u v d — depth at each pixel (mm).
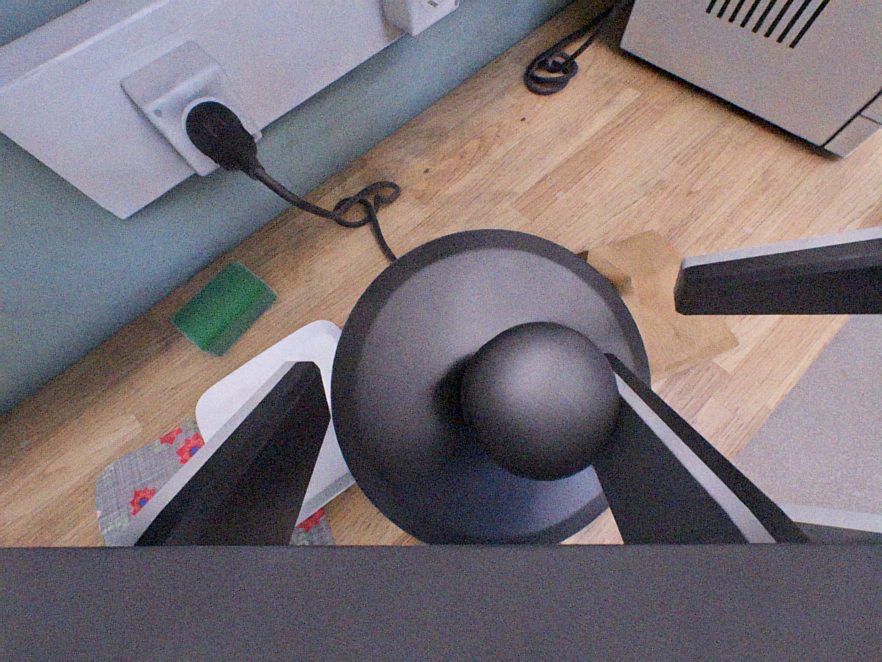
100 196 330
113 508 405
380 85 512
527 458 68
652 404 69
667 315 425
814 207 469
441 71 568
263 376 438
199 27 298
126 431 437
